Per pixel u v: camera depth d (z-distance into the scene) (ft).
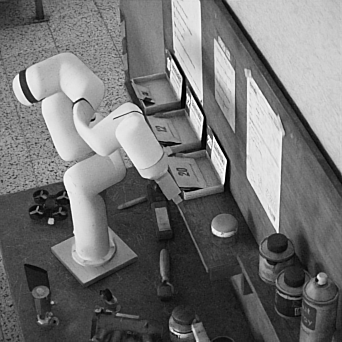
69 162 15.362
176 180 8.467
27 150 15.624
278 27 6.748
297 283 6.480
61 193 10.315
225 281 9.346
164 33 9.726
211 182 8.598
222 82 8.030
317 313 6.050
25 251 9.741
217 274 8.087
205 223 8.233
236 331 8.875
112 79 16.996
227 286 9.296
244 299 8.836
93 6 18.859
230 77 7.772
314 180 6.394
